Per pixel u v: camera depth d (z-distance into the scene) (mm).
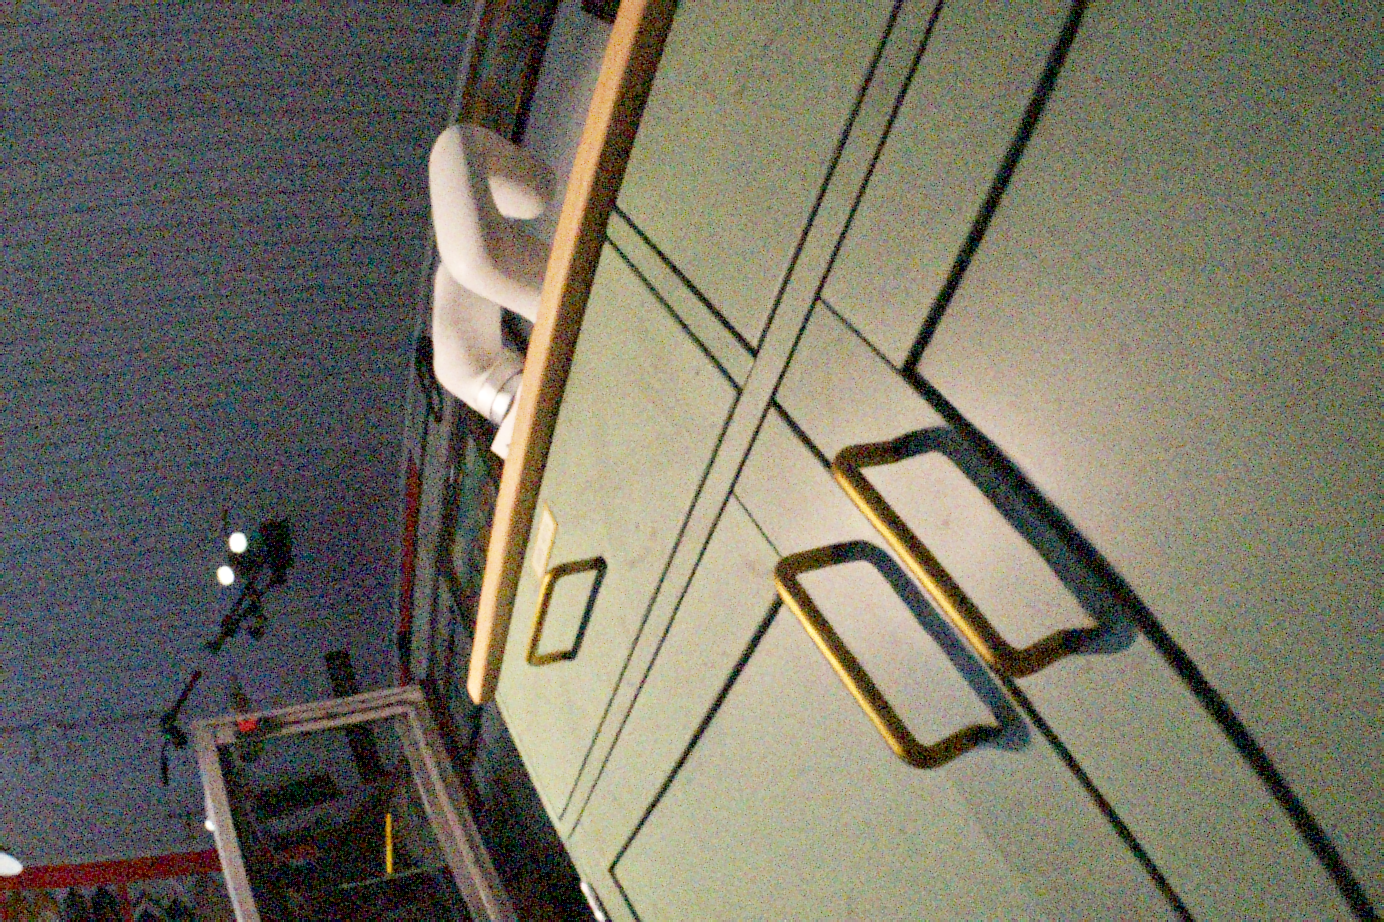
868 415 306
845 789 345
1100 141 208
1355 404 151
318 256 2231
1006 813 258
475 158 779
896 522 254
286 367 2433
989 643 223
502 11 1742
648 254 431
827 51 295
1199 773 191
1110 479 224
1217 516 192
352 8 1744
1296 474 169
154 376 2151
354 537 3124
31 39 1222
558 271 485
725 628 406
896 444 292
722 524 399
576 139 1475
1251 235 171
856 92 286
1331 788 154
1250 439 181
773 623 381
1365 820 141
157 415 2244
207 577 2821
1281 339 169
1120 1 188
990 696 265
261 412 2488
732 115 354
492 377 846
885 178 281
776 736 388
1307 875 151
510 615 699
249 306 2205
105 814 3447
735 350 374
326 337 2445
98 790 3281
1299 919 150
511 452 587
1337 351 154
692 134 383
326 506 2932
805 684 365
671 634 454
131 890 3584
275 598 3111
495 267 731
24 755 2787
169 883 3759
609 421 490
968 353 268
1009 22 220
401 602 3439
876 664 315
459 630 2254
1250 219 171
